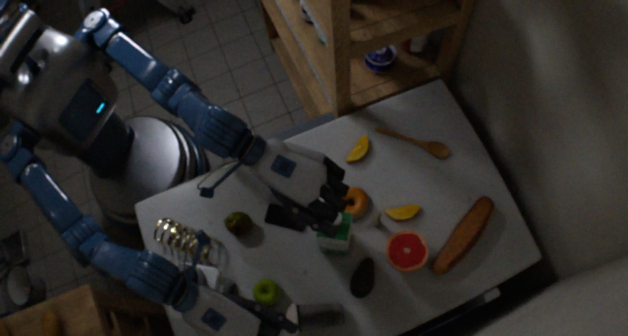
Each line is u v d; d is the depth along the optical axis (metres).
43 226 2.193
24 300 1.966
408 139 1.237
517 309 1.095
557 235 1.101
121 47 1.204
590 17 0.638
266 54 2.434
